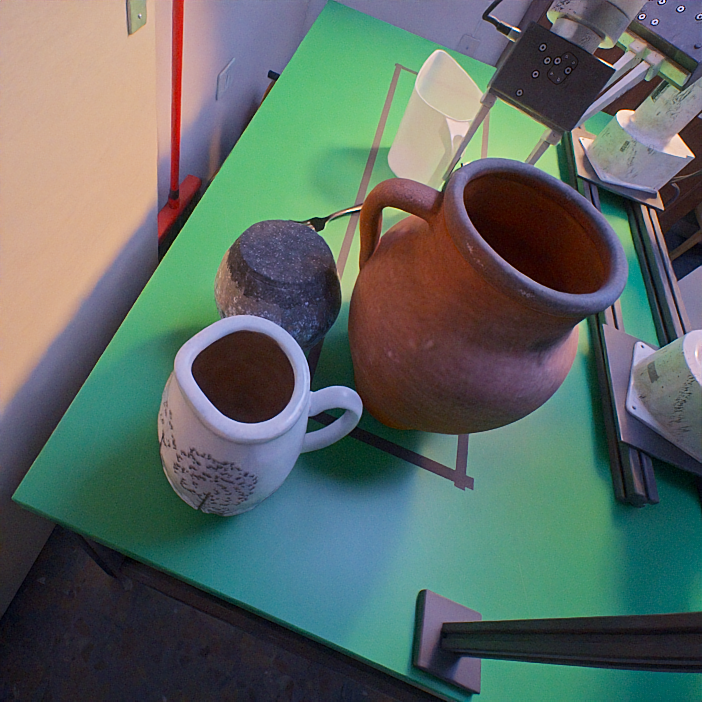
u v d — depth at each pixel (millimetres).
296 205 688
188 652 938
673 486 557
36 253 548
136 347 505
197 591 818
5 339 553
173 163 1076
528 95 490
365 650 395
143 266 923
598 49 1599
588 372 630
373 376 407
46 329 640
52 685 868
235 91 1524
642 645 233
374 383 413
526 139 955
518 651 312
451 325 339
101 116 572
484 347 334
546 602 449
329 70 934
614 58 1602
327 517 449
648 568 492
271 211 670
